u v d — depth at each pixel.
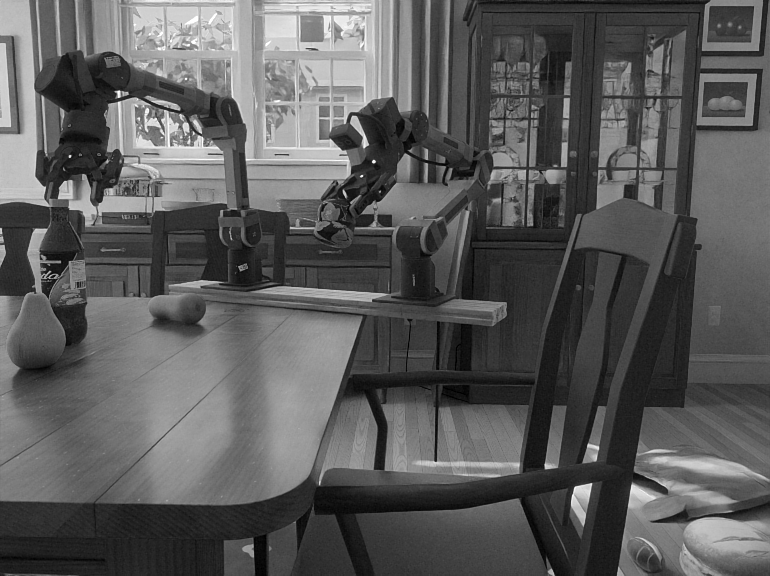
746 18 3.140
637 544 1.618
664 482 2.008
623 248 0.813
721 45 3.160
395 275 3.364
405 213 3.320
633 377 0.692
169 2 3.298
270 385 0.711
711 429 2.651
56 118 3.217
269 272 2.858
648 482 2.117
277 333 1.015
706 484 1.966
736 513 1.904
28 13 3.234
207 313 1.208
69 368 0.779
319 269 2.850
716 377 3.376
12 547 0.521
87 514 0.423
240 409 0.624
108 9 3.213
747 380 3.374
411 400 3.023
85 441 0.534
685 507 1.871
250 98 3.291
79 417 0.595
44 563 0.517
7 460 0.492
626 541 1.735
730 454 2.375
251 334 1.005
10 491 0.438
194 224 1.760
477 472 2.189
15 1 3.227
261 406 0.634
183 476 0.465
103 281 2.883
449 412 2.846
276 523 0.437
